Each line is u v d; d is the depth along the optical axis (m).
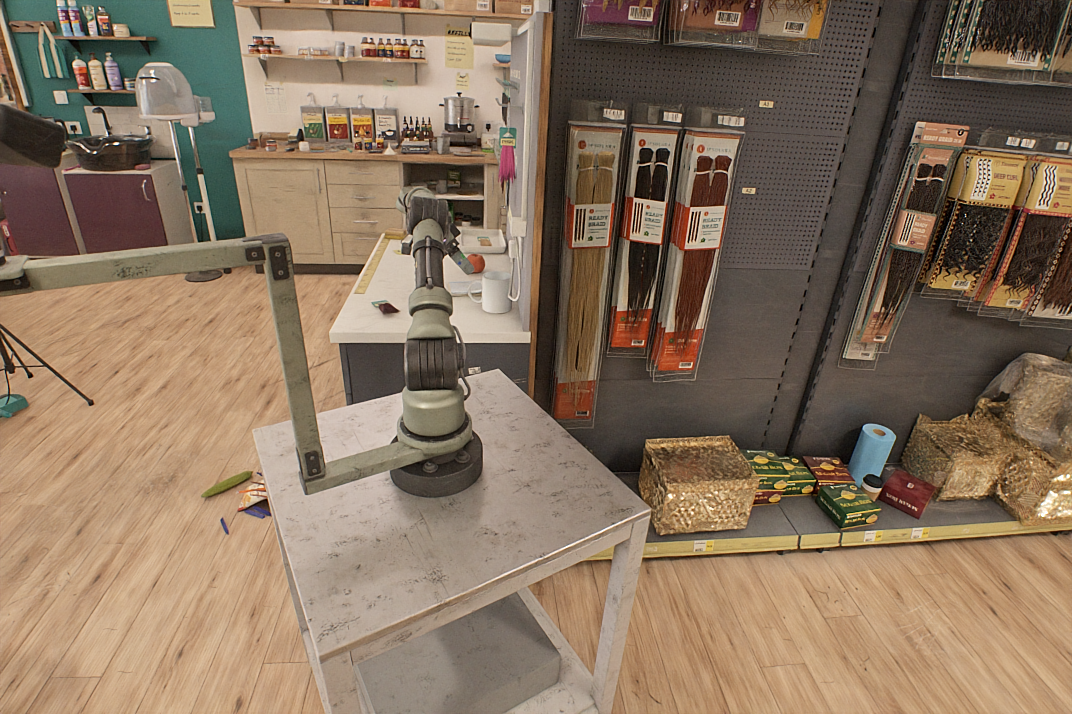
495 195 3.957
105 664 1.441
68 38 3.604
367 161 3.765
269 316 3.455
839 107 1.534
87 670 1.422
